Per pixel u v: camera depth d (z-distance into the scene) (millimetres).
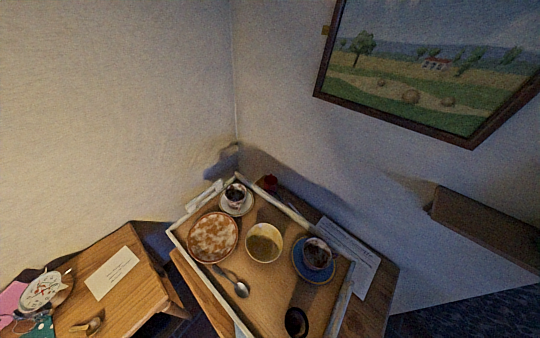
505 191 437
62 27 452
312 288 491
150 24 578
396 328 1153
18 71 435
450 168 490
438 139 466
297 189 1015
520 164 400
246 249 511
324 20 531
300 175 939
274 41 677
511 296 712
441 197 486
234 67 898
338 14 491
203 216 624
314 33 567
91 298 642
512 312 725
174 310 831
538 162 382
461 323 906
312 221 902
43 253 669
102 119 605
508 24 328
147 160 801
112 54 545
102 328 585
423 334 1103
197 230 594
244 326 422
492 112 390
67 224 682
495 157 422
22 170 522
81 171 633
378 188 667
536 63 327
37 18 419
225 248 554
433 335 1061
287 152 925
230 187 677
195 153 996
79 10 459
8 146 480
